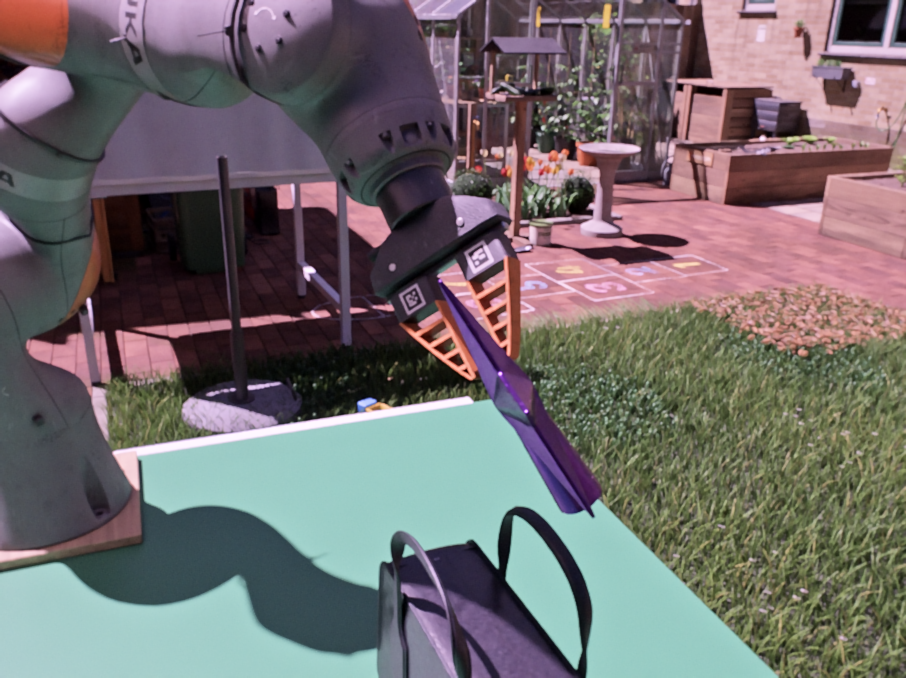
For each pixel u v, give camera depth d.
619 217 6.579
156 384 3.351
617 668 0.958
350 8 0.577
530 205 6.423
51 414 1.110
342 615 1.034
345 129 0.593
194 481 1.328
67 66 0.774
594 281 4.977
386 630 0.847
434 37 7.568
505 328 0.586
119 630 1.001
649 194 7.646
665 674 0.950
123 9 0.704
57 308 1.089
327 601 1.059
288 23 0.566
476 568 0.825
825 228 6.201
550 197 6.588
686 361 3.723
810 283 5.024
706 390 3.438
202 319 4.210
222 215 2.867
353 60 0.585
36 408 1.093
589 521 1.242
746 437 3.097
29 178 0.918
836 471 2.788
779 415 3.169
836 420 3.180
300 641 0.990
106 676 0.931
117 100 0.919
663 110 11.844
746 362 3.667
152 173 3.202
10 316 1.033
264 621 1.021
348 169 0.603
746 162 7.152
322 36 0.565
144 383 3.333
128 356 3.730
